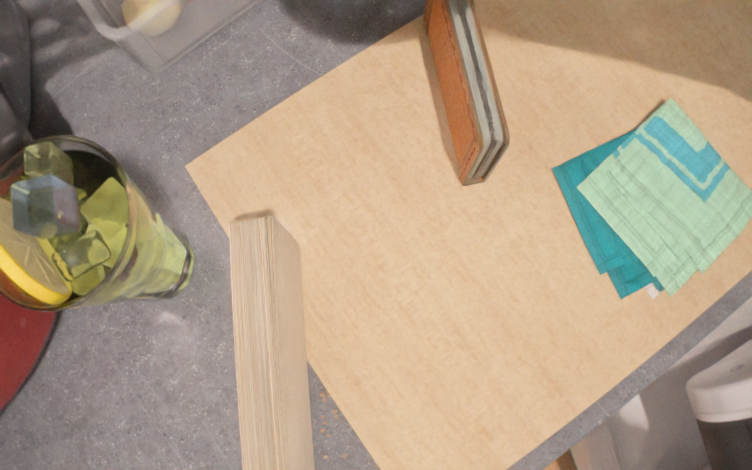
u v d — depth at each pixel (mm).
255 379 280
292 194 404
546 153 409
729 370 734
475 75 335
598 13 428
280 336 287
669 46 424
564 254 396
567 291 391
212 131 416
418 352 385
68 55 428
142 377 386
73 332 391
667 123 397
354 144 410
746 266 393
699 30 426
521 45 423
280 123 413
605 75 419
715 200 387
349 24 430
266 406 278
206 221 404
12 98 389
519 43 424
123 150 414
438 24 376
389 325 388
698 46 424
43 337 359
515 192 404
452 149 409
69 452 376
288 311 315
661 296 390
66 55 429
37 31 433
